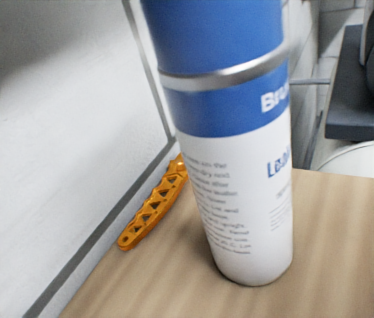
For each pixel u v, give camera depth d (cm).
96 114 22.1
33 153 17.9
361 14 132.6
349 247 19.6
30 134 17.6
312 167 58.5
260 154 12.6
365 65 44.1
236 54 10.0
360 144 47.9
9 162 16.7
